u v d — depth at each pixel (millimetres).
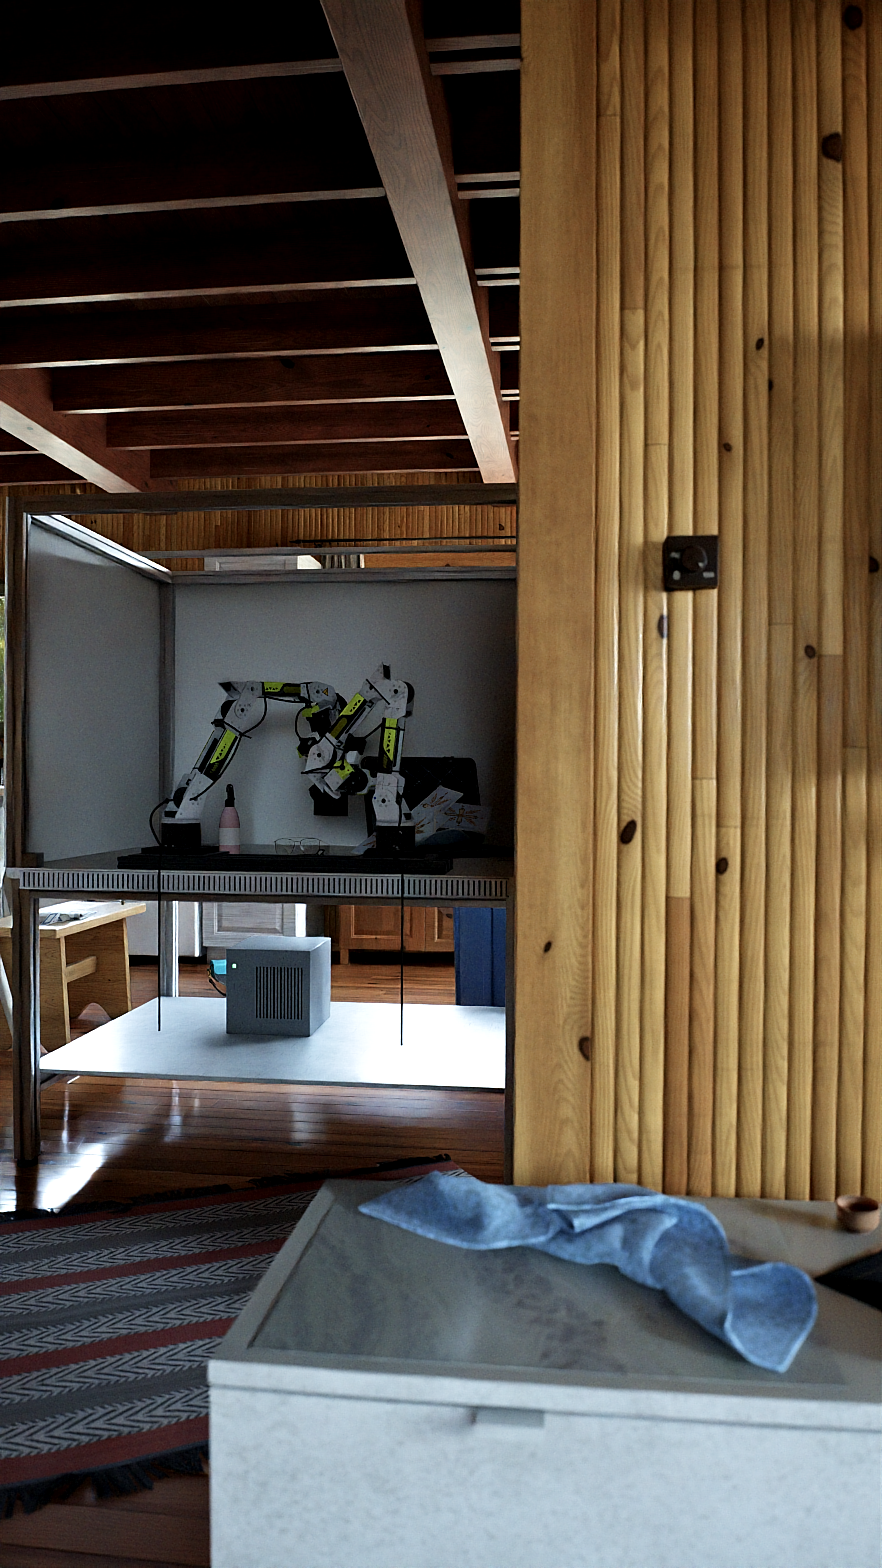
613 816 1420
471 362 3802
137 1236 2234
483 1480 937
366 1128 2964
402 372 4437
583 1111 1419
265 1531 960
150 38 2356
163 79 2381
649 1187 1418
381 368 4447
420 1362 965
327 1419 953
